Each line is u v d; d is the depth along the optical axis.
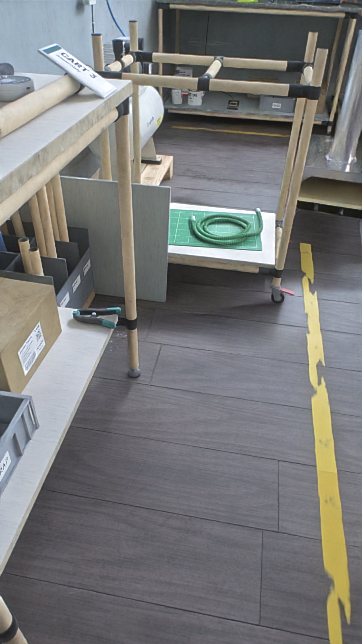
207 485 1.045
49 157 0.545
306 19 3.504
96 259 1.563
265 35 3.615
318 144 2.073
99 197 1.451
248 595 0.865
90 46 2.074
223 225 1.734
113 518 0.976
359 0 3.377
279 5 2.870
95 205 1.466
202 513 0.991
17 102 0.575
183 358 1.381
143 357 1.379
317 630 0.823
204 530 0.962
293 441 1.151
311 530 0.969
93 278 1.602
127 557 0.913
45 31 1.641
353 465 1.101
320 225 2.135
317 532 0.966
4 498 0.757
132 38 1.516
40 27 1.602
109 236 1.512
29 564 0.896
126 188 0.950
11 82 0.682
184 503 1.009
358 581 0.891
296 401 1.258
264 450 1.127
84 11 1.957
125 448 1.118
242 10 2.924
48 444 0.845
